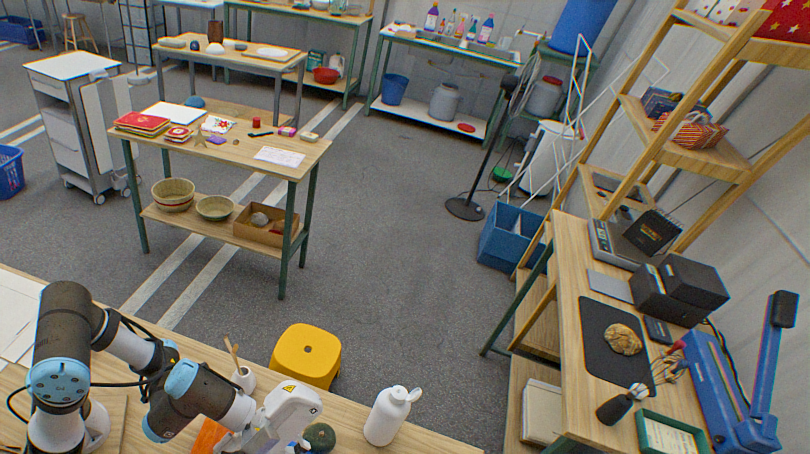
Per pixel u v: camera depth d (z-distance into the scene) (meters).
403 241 2.902
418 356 2.250
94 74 2.247
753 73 1.643
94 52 5.196
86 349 0.540
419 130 4.244
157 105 2.147
